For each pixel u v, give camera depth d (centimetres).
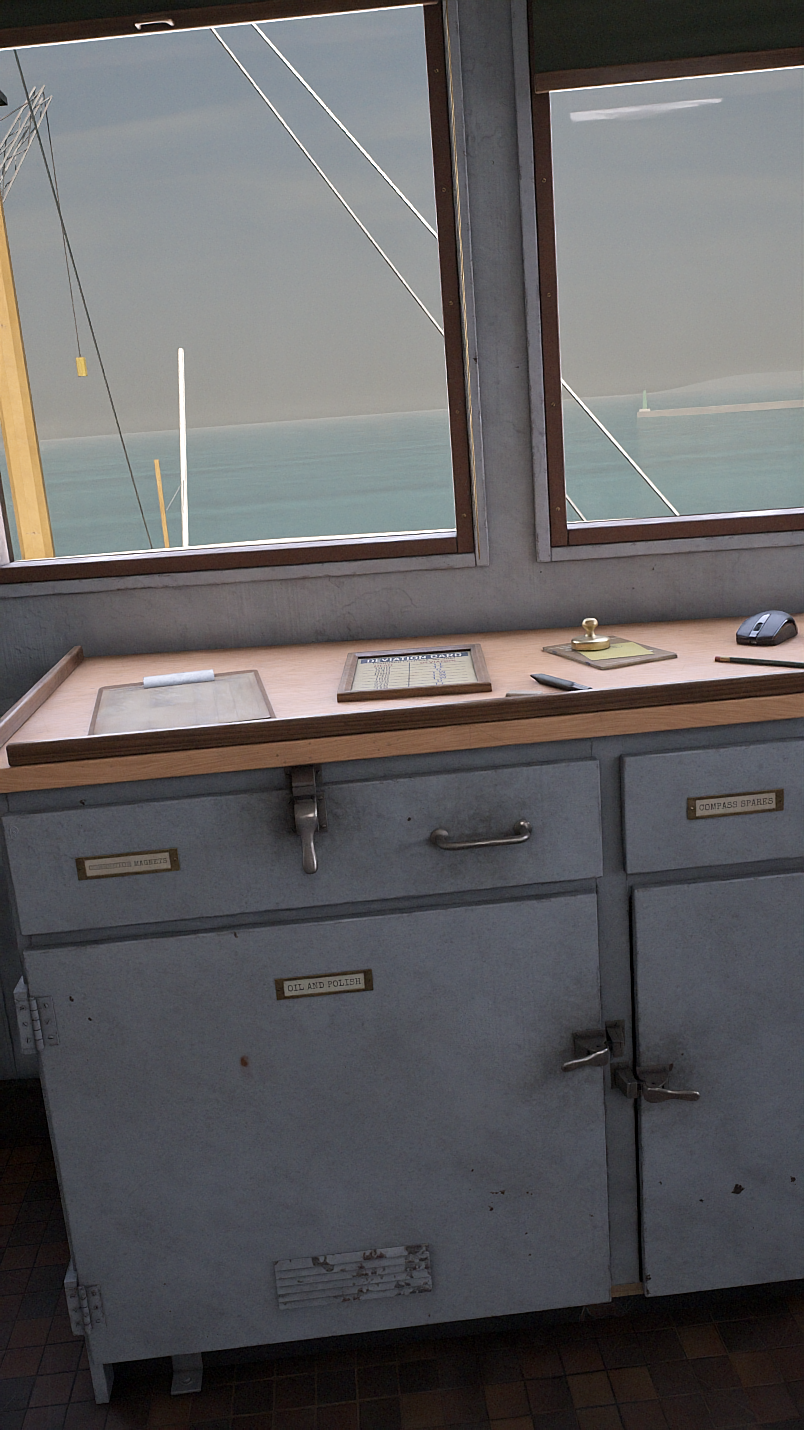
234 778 136.3
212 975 140.2
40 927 137.0
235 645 192.8
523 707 135.1
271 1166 147.2
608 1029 147.3
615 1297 163.1
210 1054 142.8
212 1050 142.6
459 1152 148.8
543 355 177.5
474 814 137.8
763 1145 152.1
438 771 138.0
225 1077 143.7
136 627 193.1
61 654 195.2
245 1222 148.9
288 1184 148.0
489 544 185.9
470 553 185.7
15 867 135.0
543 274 174.5
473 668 161.8
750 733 139.9
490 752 138.0
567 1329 162.5
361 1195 149.2
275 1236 149.7
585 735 136.3
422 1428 148.5
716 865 143.8
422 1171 149.1
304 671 170.2
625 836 140.1
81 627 193.8
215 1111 144.7
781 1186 153.9
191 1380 158.0
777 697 137.0
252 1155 146.6
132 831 135.0
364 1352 161.2
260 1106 145.0
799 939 145.2
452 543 185.6
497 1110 147.8
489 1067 146.2
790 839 141.7
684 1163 151.8
